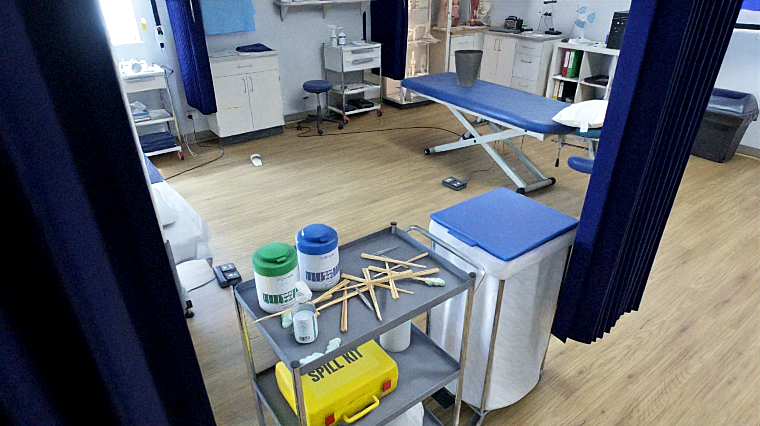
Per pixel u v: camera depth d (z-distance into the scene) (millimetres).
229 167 4337
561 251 1710
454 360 1564
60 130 530
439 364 1576
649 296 2646
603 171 1410
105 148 604
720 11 1290
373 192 3854
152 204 607
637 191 1398
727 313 2516
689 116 1434
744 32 3979
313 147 4795
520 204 1772
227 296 2663
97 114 580
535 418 1944
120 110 549
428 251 1500
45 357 630
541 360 1973
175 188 3939
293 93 5409
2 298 534
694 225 3351
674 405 1998
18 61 447
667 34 1193
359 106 5572
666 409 1980
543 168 4283
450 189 3898
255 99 4771
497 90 4116
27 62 465
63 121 545
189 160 4495
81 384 725
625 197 1417
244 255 3034
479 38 6195
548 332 1901
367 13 5574
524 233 1584
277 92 4884
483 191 3861
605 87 5034
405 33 5271
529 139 4980
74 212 527
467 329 1439
